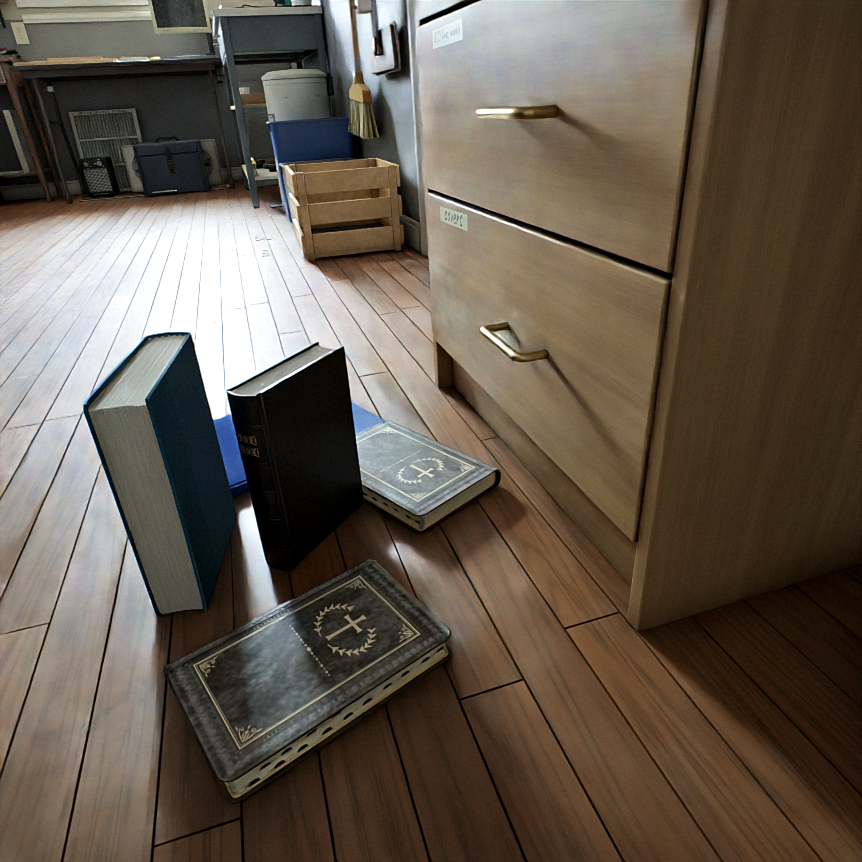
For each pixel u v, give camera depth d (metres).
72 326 1.518
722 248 0.410
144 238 2.567
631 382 0.497
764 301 0.441
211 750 0.457
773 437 0.507
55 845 0.430
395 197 1.994
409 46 1.740
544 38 0.525
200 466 0.640
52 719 0.521
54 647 0.592
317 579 0.657
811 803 0.427
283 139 2.517
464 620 0.594
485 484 0.781
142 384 0.555
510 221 0.673
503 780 0.453
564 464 0.644
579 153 0.507
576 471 0.621
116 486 0.549
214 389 1.124
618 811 0.429
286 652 0.535
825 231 0.430
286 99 2.695
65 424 1.028
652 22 0.397
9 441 0.984
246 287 1.760
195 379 0.655
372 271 1.845
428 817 0.433
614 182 0.468
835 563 0.617
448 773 0.460
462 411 0.990
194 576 0.604
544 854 0.408
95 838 0.433
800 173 0.403
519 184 0.622
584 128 0.493
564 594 0.617
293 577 0.662
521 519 0.730
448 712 0.506
